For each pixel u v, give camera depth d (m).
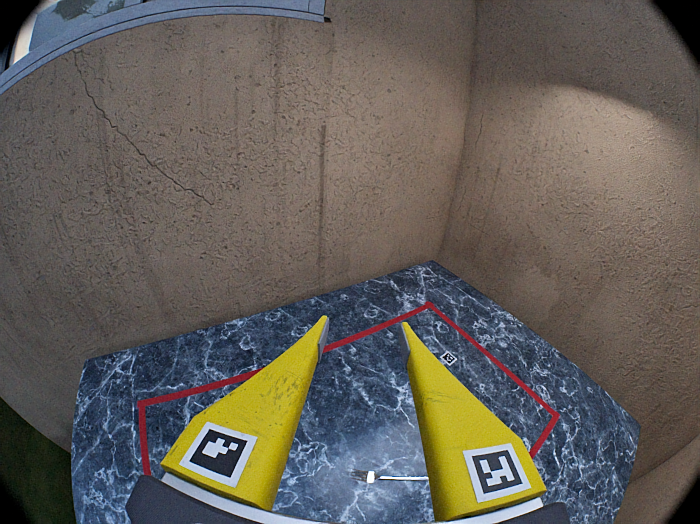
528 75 0.559
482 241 1.030
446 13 0.540
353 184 0.797
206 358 0.603
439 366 0.097
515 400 0.520
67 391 0.475
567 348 0.705
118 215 0.444
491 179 0.899
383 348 0.700
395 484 0.366
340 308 0.845
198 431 0.053
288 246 0.793
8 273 0.214
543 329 0.810
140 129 0.379
